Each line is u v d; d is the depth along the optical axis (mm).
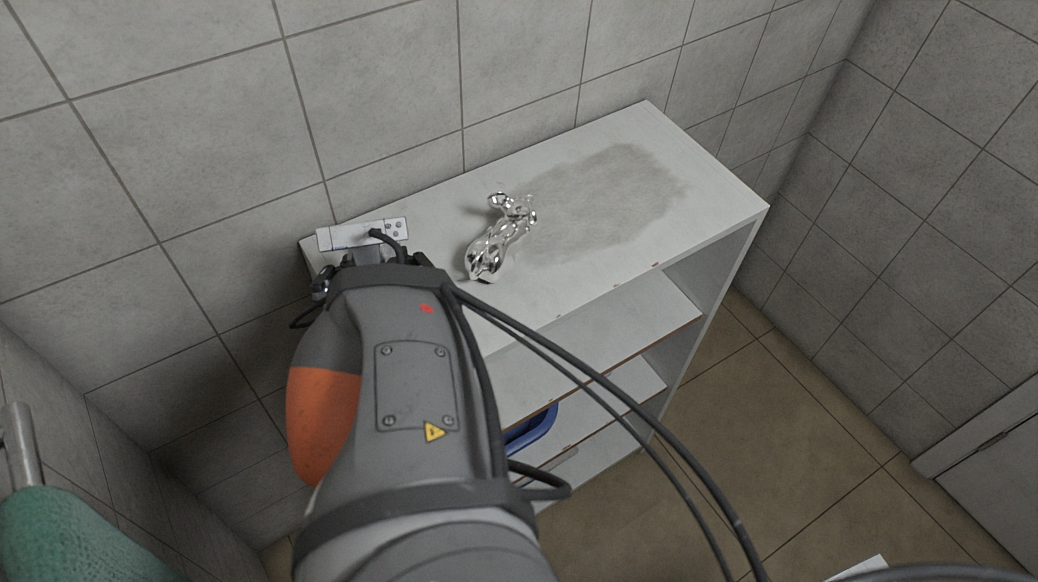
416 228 871
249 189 754
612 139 996
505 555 306
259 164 737
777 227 1730
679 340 1253
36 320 720
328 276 710
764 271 1846
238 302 874
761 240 1804
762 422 1718
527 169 949
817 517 1572
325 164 790
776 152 1498
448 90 815
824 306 1704
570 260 848
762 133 1389
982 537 1558
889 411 1664
